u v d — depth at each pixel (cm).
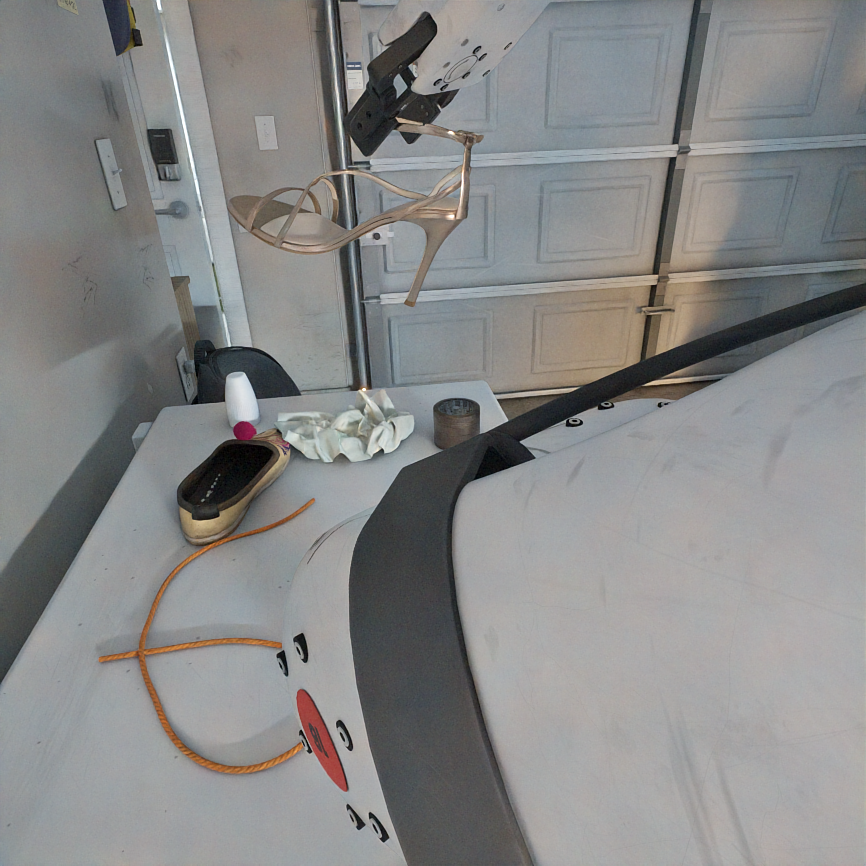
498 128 244.1
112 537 66.7
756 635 5.1
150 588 59.3
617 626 6.1
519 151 249.2
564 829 7.0
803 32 244.0
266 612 55.9
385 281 266.2
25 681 50.1
